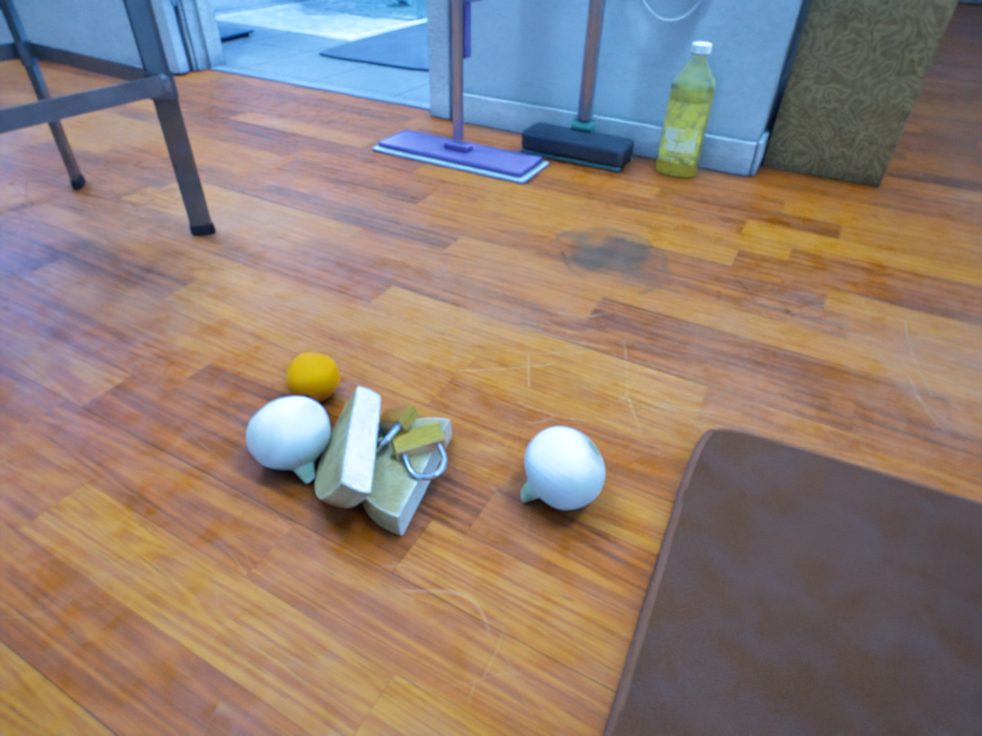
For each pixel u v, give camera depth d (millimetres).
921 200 1219
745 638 481
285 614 498
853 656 471
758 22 1157
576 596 516
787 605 504
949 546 554
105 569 527
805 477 616
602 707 446
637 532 569
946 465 646
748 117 1250
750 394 731
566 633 490
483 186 1228
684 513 577
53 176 1221
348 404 622
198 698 445
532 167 1281
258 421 580
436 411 695
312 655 472
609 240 1048
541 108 1440
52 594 507
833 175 1298
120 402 696
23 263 942
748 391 736
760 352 799
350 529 565
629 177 1284
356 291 898
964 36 2739
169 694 447
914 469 640
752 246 1042
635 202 1180
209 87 1779
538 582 526
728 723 431
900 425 694
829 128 1257
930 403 725
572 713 443
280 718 436
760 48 1177
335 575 527
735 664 464
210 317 836
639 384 742
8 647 472
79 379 726
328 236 1038
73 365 747
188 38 1870
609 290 916
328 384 676
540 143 1349
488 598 513
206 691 449
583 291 912
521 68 1425
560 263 980
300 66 1994
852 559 541
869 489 605
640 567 540
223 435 658
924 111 1740
